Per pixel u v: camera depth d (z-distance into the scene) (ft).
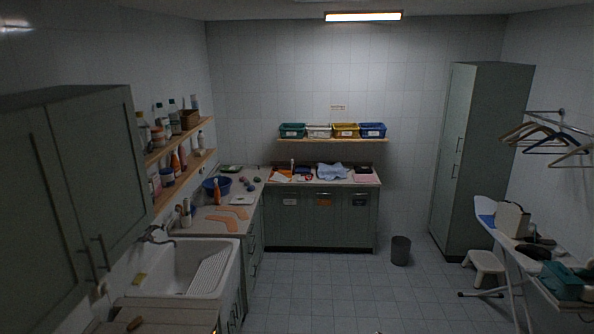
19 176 3.042
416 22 10.813
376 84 11.594
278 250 12.576
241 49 11.444
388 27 10.917
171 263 8.089
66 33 4.983
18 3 4.173
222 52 11.518
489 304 9.867
